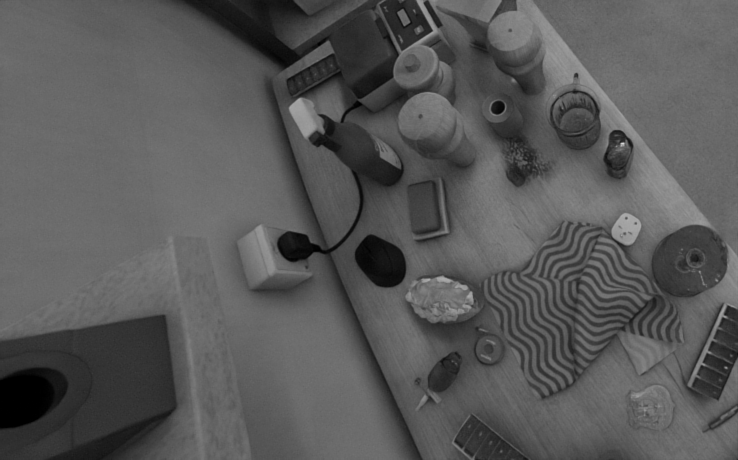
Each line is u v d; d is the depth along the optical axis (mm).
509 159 771
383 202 730
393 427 567
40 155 384
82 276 355
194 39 679
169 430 178
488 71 848
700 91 1820
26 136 384
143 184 446
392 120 801
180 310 199
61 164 392
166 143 504
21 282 325
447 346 628
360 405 538
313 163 758
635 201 740
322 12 990
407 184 746
